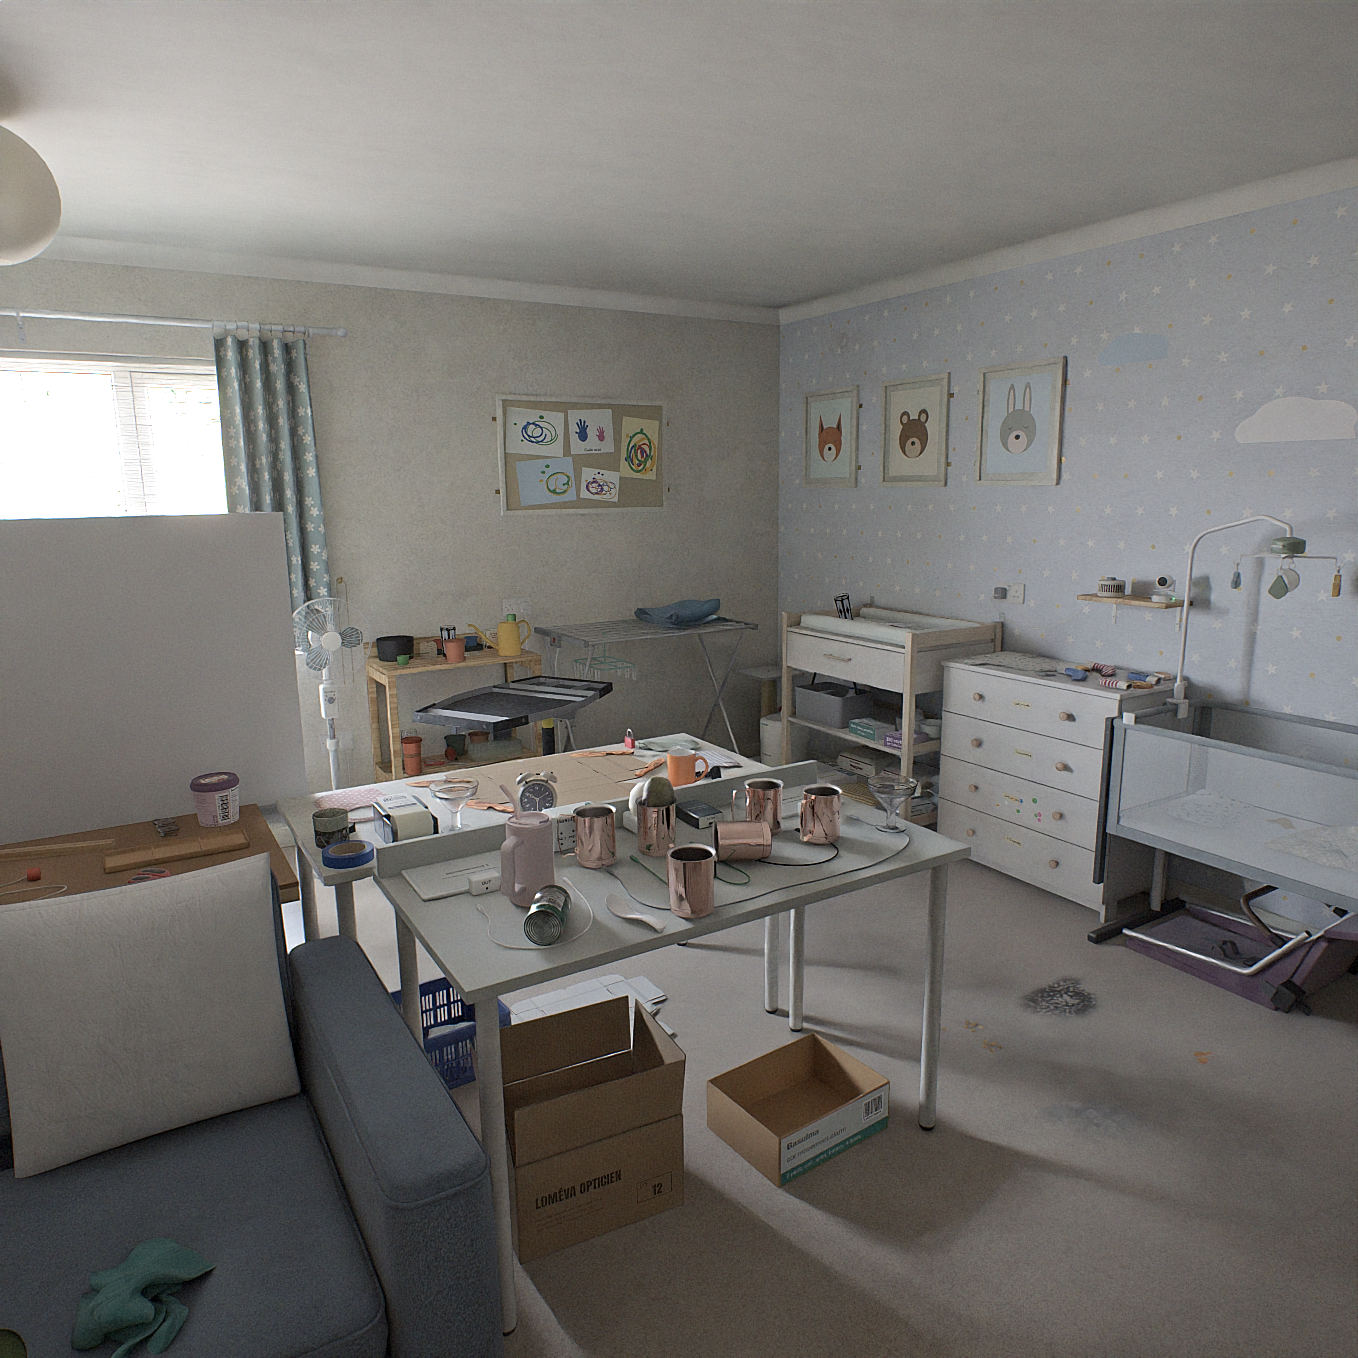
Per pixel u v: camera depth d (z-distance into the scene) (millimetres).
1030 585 4005
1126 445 3561
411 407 4268
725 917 1841
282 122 2444
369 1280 1363
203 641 2495
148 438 3805
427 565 4422
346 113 2395
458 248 3756
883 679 4028
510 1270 1751
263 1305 1304
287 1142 1639
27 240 2370
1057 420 3777
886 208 3289
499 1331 1419
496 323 4406
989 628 4109
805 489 5190
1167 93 2324
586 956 1692
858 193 3117
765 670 5312
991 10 1912
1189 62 2151
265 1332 1268
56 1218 1465
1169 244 3331
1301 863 2661
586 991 2994
